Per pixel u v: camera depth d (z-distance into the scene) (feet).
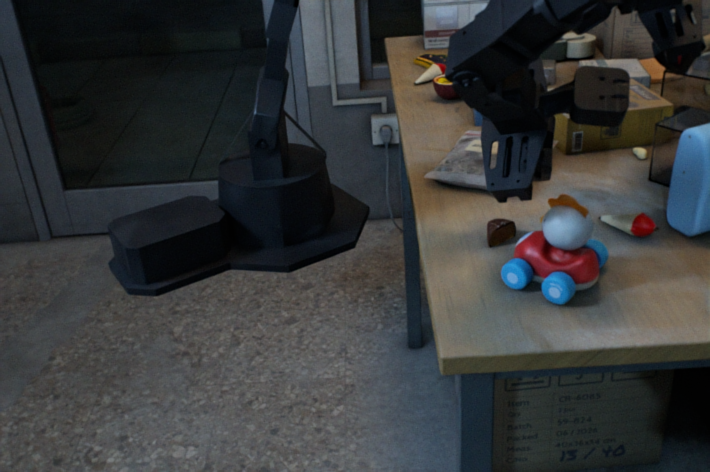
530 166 2.346
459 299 2.528
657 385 4.854
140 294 2.673
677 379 5.888
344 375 6.194
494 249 2.792
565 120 3.414
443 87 4.116
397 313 6.897
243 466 5.402
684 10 2.741
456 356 2.274
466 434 2.544
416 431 5.588
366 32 7.860
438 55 4.862
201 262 2.764
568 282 2.422
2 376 6.479
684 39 2.675
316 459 5.413
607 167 3.330
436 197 3.188
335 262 7.743
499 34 1.998
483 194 3.184
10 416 6.029
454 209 3.084
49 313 7.275
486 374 2.427
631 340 2.281
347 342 6.573
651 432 5.040
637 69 3.945
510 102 2.219
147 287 2.663
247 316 7.014
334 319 6.881
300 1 7.368
